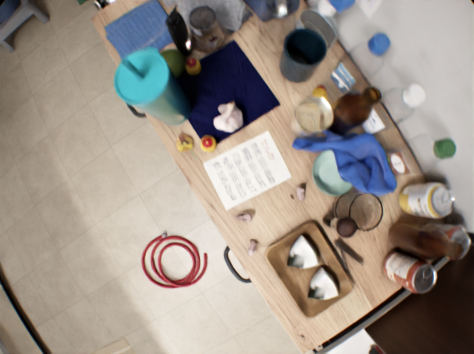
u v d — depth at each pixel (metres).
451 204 0.457
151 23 0.586
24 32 1.505
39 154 1.473
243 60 0.585
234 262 1.445
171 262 1.447
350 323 0.566
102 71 1.486
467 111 0.371
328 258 0.561
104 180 1.464
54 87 1.486
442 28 0.324
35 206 1.463
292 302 0.569
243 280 0.626
